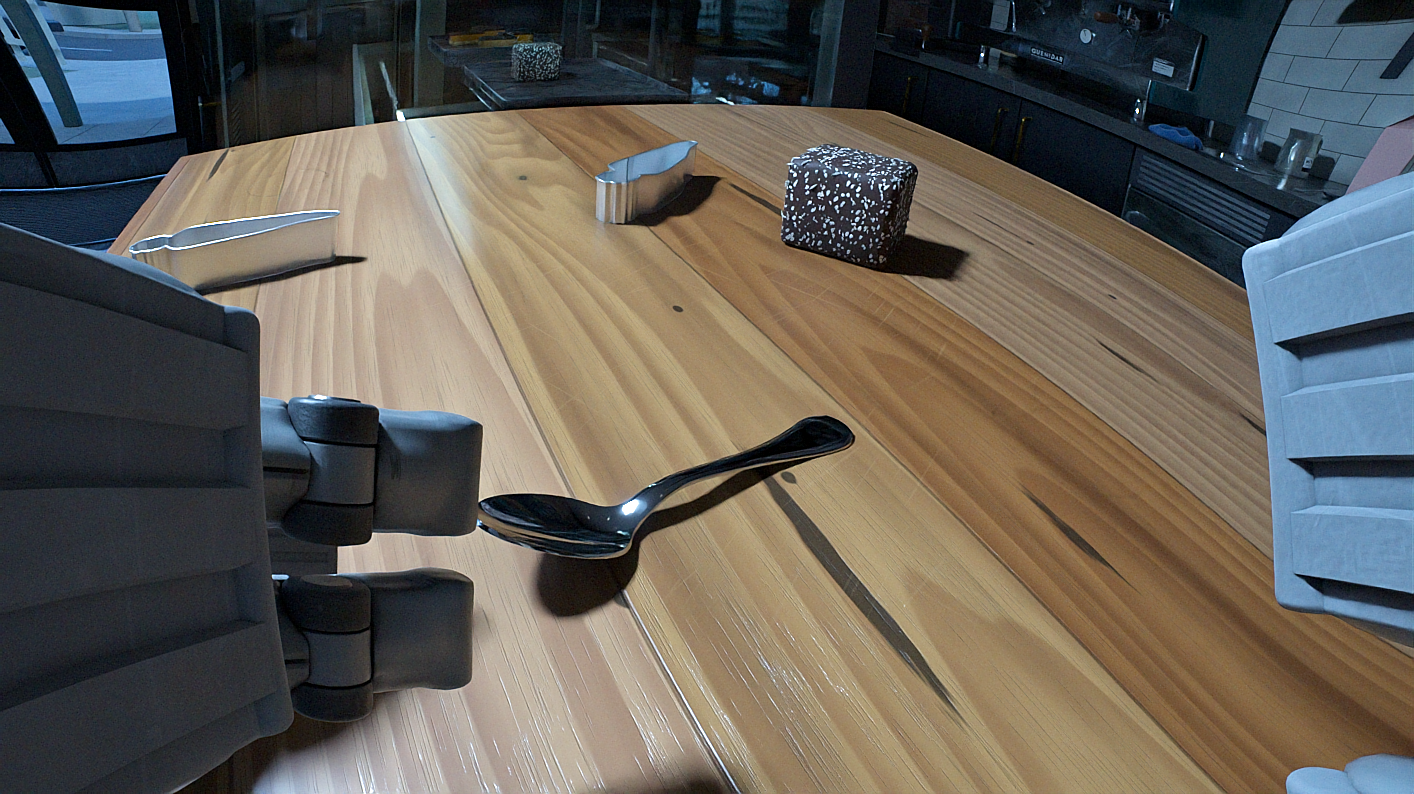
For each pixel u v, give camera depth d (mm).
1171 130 1464
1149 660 186
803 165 404
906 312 371
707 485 243
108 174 3472
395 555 202
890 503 243
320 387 269
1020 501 248
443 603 123
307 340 298
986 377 322
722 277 385
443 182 492
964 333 357
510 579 200
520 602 193
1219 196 1401
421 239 400
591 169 535
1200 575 217
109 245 2710
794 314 355
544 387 283
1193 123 1970
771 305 361
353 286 345
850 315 361
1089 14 1858
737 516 232
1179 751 157
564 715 165
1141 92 1587
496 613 189
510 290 352
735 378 301
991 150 2007
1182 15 1456
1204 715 167
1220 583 214
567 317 333
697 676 179
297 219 361
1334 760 155
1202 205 1448
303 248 357
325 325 310
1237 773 151
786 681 179
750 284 380
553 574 204
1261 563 223
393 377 279
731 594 204
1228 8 1514
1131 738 162
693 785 152
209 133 3380
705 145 624
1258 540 234
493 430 257
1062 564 221
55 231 2810
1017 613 203
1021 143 1942
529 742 157
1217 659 184
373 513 112
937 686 180
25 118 3176
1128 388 328
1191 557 225
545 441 255
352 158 543
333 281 348
